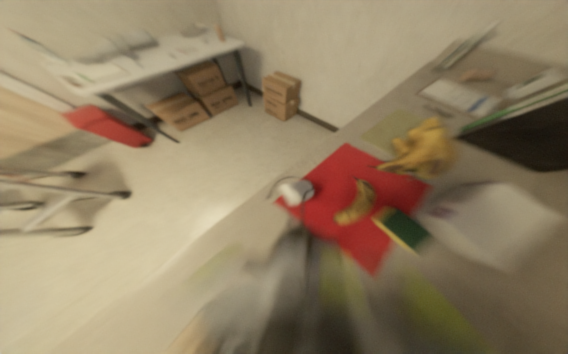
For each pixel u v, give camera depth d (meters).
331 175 0.375
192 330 0.225
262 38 1.177
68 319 0.830
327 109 1.386
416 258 0.291
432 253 0.296
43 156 1.195
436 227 0.294
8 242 1.008
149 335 0.229
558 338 0.207
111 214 1.117
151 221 1.099
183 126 1.506
